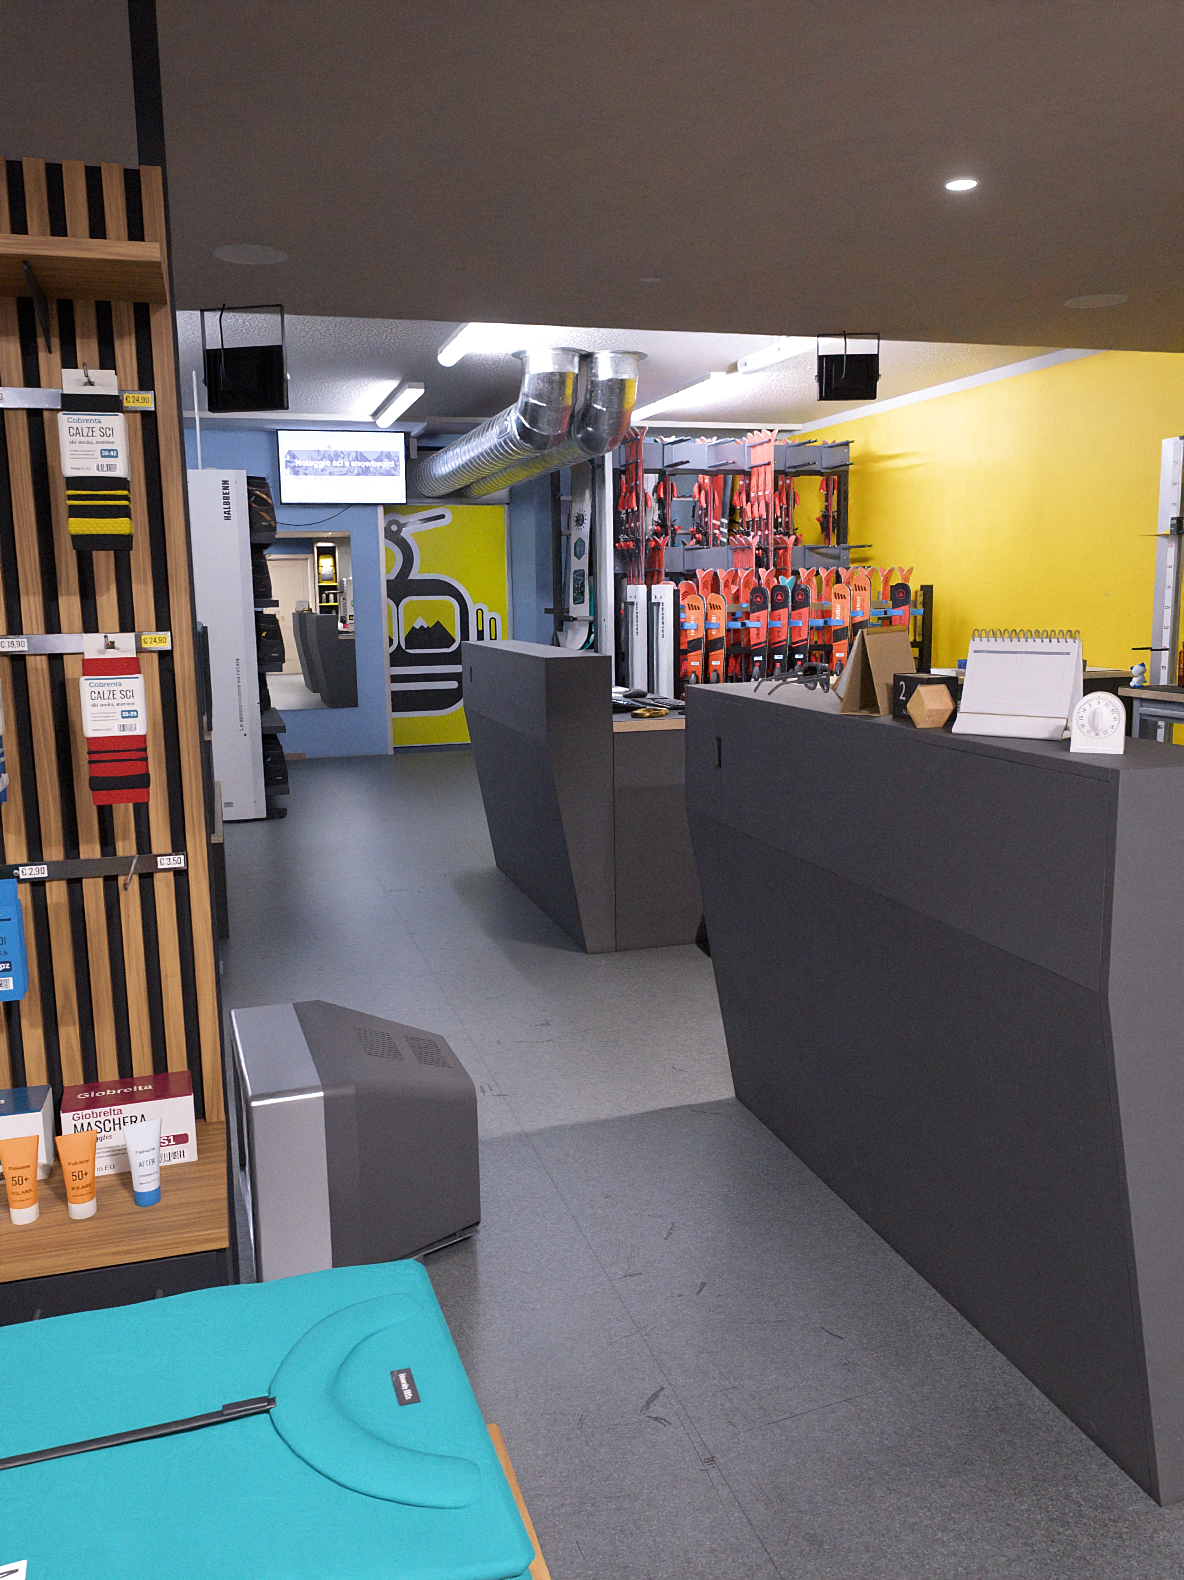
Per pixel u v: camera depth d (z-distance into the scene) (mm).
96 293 1874
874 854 2281
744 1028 3169
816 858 2507
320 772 9534
